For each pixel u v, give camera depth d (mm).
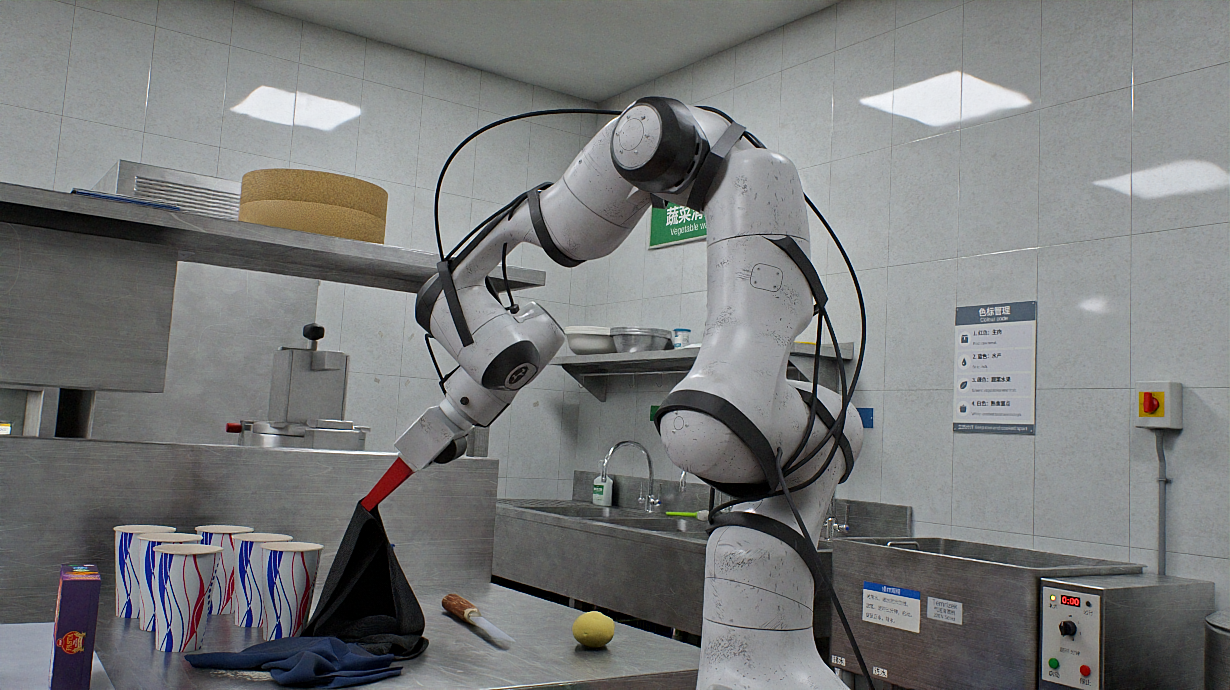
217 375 3563
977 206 3478
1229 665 2218
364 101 4778
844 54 4065
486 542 2173
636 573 3671
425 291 1372
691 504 4498
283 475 1941
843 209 3979
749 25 4402
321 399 2316
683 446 985
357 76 4765
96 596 1115
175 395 3483
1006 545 3251
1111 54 3140
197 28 4371
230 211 3662
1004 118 3428
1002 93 3445
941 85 3657
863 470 3758
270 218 1915
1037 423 3209
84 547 1745
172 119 4295
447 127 5013
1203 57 2911
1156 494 2886
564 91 5381
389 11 4482
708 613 1035
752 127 4471
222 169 4399
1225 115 2845
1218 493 2753
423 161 4931
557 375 5292
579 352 4925
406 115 4894
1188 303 2871
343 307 4668
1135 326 2988
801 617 1013
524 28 4580
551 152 5344
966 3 3607
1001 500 3283
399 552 2063
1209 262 2837
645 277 4999
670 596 3502
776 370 1013
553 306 5301
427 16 4511
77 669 1102
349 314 4683
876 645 2926
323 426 2177
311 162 4620
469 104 5088
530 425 5186
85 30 4125
